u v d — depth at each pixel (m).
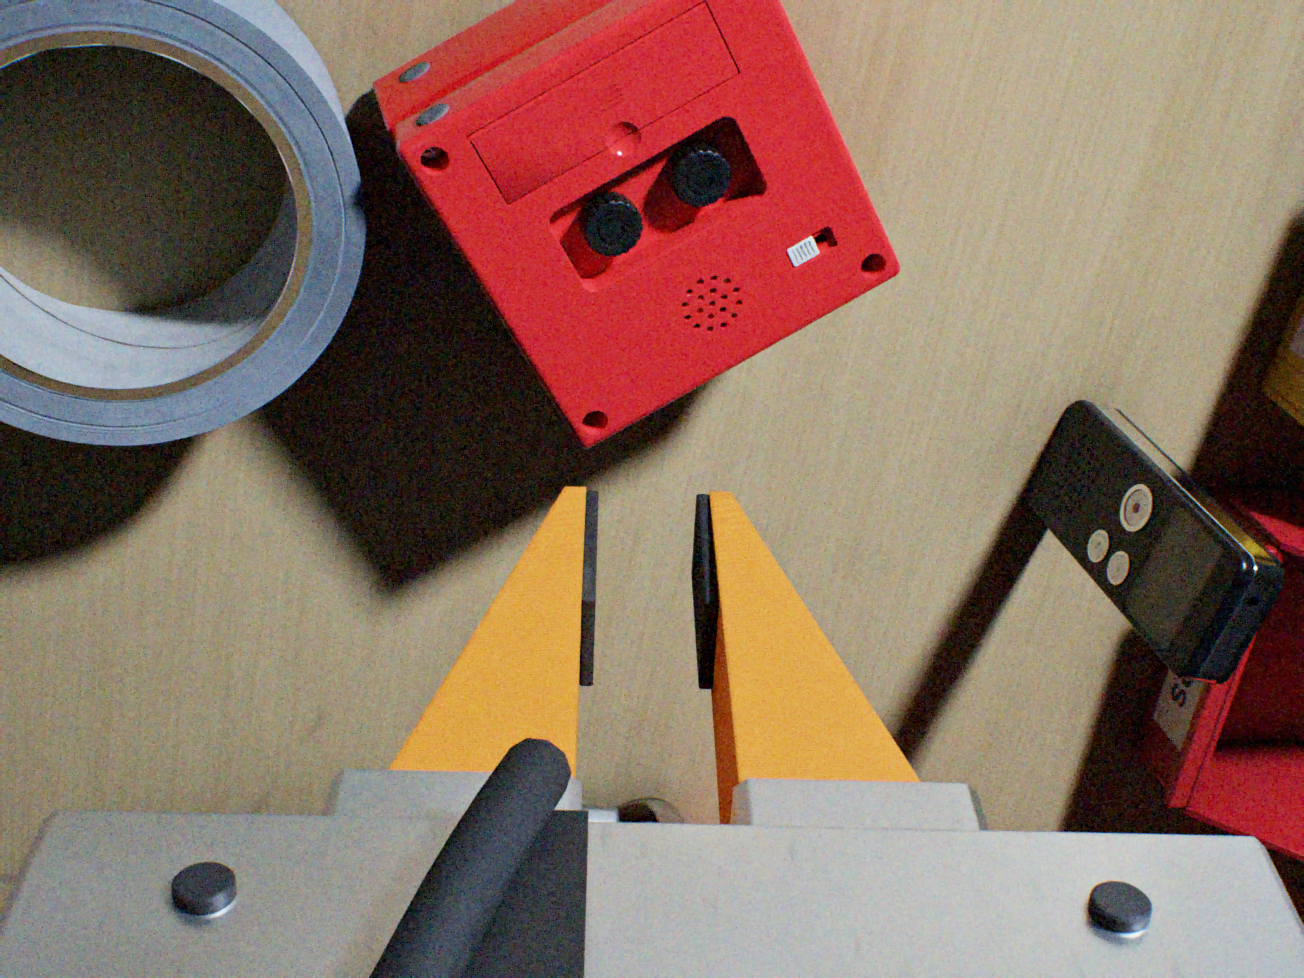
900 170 0.468
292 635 0.494
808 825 0.190
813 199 0.403
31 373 0.390
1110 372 0.518
